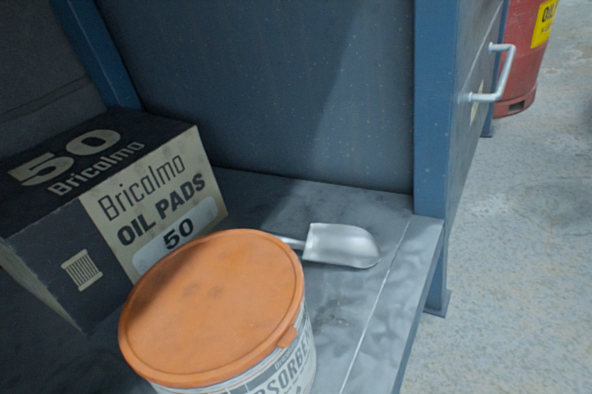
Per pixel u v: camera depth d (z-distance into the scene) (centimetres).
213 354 33.1
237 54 65.5
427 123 51.3
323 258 56.3
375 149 64.6
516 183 96.1
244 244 42.9
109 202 51.3
